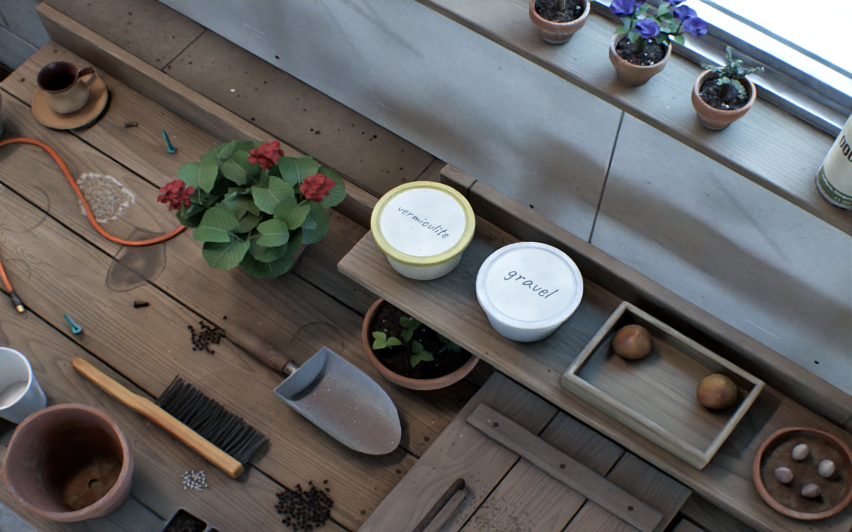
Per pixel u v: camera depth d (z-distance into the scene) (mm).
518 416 1506
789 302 1370
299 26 1544
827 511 1195
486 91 1392
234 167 1440
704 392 1237
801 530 1207
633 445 1250
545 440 1492
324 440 1513
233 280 1612
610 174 1378
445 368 1491
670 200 1344
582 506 1555
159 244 1637
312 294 1602
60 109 1700
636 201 1394
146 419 1526
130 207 1663
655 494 1460
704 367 1278
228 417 1501
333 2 1433
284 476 1492
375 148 1641
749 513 1216
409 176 1621
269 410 1531
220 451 1476
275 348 1530
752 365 1264
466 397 1536
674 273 1487
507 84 1349
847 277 1249
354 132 1653
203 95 1684
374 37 1446
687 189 1302
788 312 1391
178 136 1714
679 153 1251
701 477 1233
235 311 1592
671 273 1492
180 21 1742
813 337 1404
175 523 1419
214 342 1573
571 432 1496
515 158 1491
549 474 1469
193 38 1727
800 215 1207
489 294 1247
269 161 1396
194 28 1735
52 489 1452
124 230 1647
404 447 1509
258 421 1524
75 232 1654
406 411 1529
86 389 1545
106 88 1736
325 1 1443
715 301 1482
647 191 1359
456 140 1548
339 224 1648
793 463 1234
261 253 1409
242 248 1392
